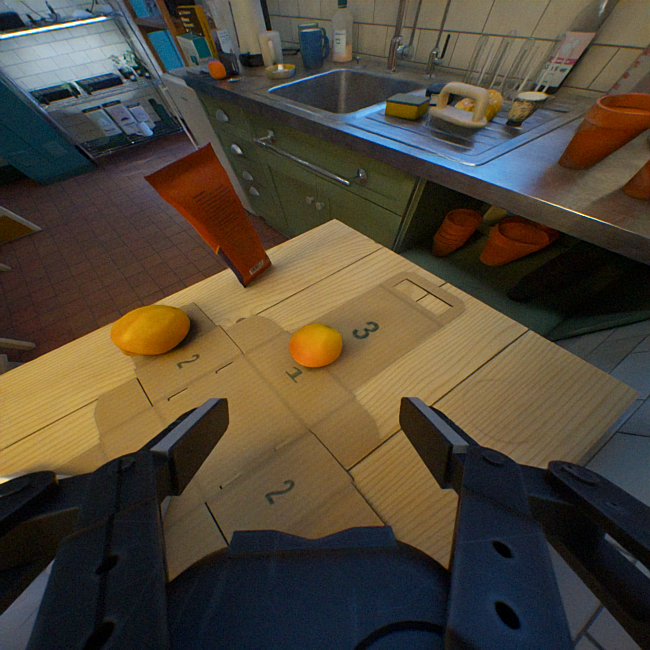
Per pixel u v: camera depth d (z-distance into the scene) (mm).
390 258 361
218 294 346
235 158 1174
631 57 494
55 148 2092
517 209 416
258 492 217
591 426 229
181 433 69
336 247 382
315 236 399
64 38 1879
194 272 1534
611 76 527
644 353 351
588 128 363
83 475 56
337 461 225
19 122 1877
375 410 249
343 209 838
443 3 624
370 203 704
